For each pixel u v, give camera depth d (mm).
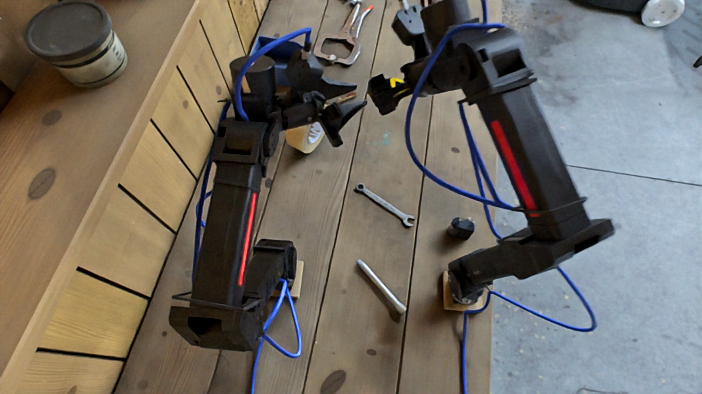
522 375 1589
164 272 901
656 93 2207
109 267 729
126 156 466
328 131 624
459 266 740
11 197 429
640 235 1845
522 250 489
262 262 692
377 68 1163
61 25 458
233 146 525
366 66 1167
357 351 827
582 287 1741
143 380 804
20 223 416
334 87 670
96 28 456
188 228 947
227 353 826
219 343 511
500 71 456
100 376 757
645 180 1970
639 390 1564
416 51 584
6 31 474
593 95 2202
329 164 1023
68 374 671
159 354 825
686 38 2388
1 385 351
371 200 978
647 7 2333
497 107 453
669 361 1610
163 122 824
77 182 437
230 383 801
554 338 1649
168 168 869
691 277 1759
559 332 1659
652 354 1621
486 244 928
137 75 503
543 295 1726
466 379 804
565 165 452
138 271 821
